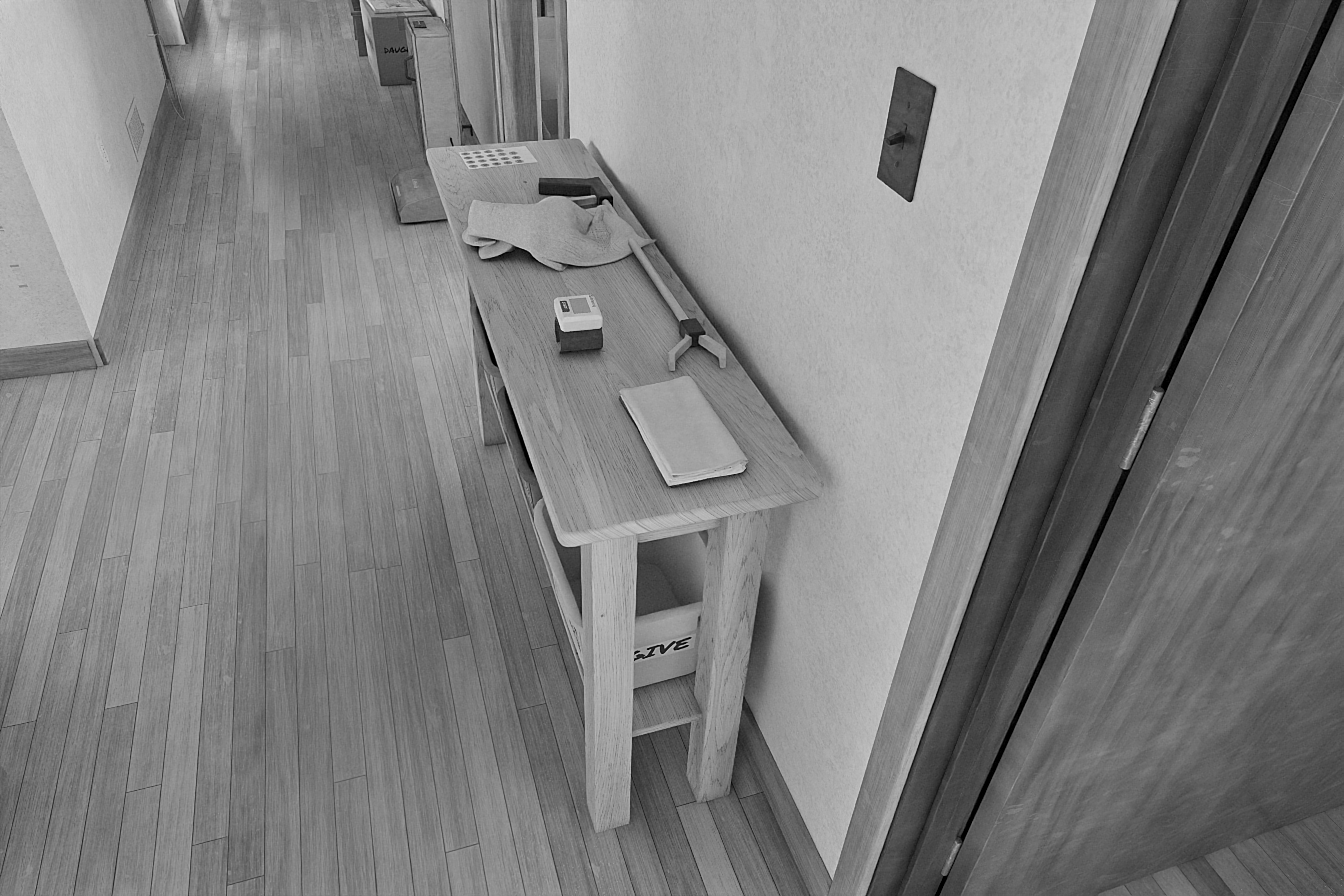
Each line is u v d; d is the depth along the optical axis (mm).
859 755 1288
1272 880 1593
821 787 1443
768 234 1290
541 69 3757
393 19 4591
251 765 1671
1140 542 912
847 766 1334
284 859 1538
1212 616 1062
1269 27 624
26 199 2333
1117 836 1406
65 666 1822
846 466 1180
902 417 1030
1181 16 611
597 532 1097
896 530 1085
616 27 1809
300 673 1836
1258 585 1053
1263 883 1588
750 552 1287
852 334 1108
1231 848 1636
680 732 1770
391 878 1521
